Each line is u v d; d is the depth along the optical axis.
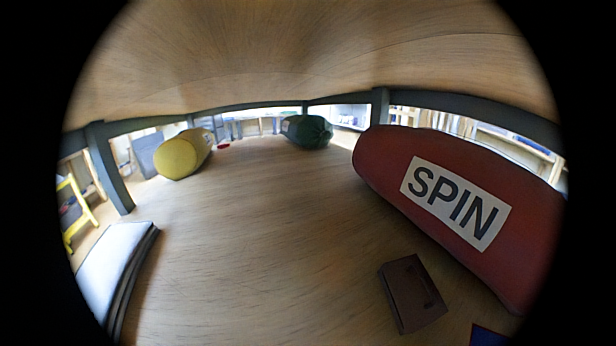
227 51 0.175
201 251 0.219
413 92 0.425
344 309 0.149
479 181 0.118
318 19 0.117
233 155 0.838
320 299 0.166
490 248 0.081
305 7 0.091
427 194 0.193
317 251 0.251
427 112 1.661
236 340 0.094
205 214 0.325
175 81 0.214
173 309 0.097
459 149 0.163
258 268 0.210
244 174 0.566
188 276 0.161
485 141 0.922
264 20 0.110
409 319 0.096
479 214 0.106
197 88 0.349
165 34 0.056
